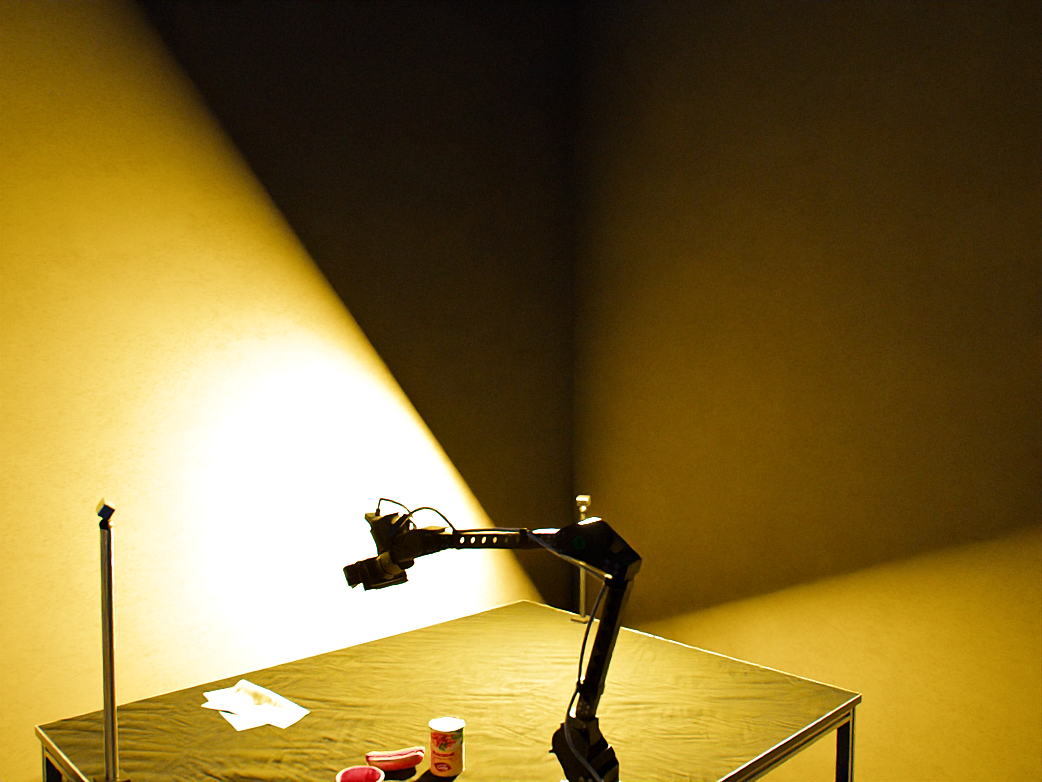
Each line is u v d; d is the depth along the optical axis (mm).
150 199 2371
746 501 2993
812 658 2821
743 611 3008
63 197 2215
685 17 3140
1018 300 2358
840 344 2736
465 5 3132
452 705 2229
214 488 2518
